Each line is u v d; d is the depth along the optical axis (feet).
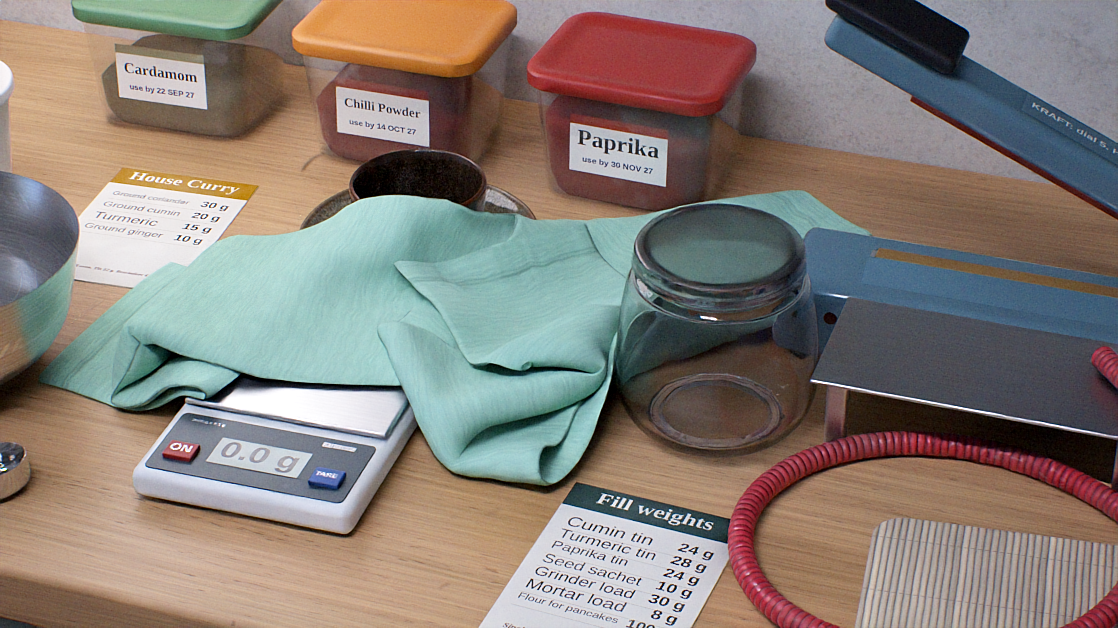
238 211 5.253
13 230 4.846
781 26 5.383
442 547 4.229
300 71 5.850
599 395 4.463
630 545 4.224
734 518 4.219
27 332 4.472
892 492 4.358
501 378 4.518
